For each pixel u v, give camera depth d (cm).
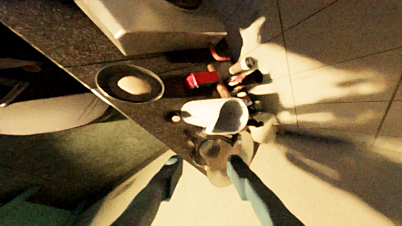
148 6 15.1
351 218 22.9
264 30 30.5
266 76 40.4
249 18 30.8
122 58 20.2
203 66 33.6
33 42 14.0
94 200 65.3
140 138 86.4
